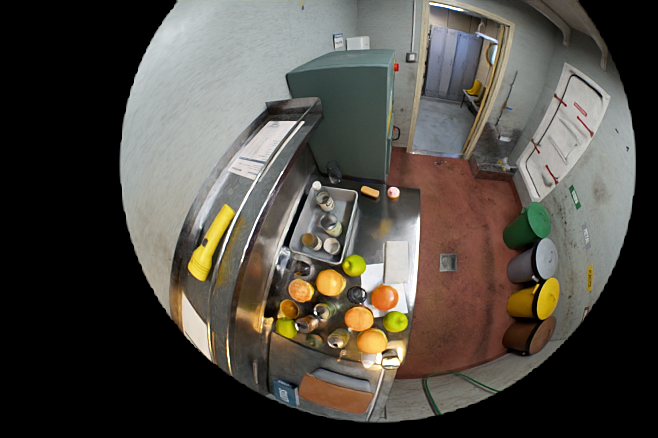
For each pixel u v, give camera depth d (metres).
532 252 0.820
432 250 1.384
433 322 0.876
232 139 0.315
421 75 1.450
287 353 0.239
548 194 1.048
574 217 0.582
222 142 0.280
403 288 0.508
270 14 0.280
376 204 0.783
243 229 0.194
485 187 1.863
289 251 0.575
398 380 0.370
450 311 0.928
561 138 0.932
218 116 0.251
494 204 1.675
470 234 1.456
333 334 0.306
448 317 0.887
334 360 0.265
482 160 2.029
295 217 0.641
